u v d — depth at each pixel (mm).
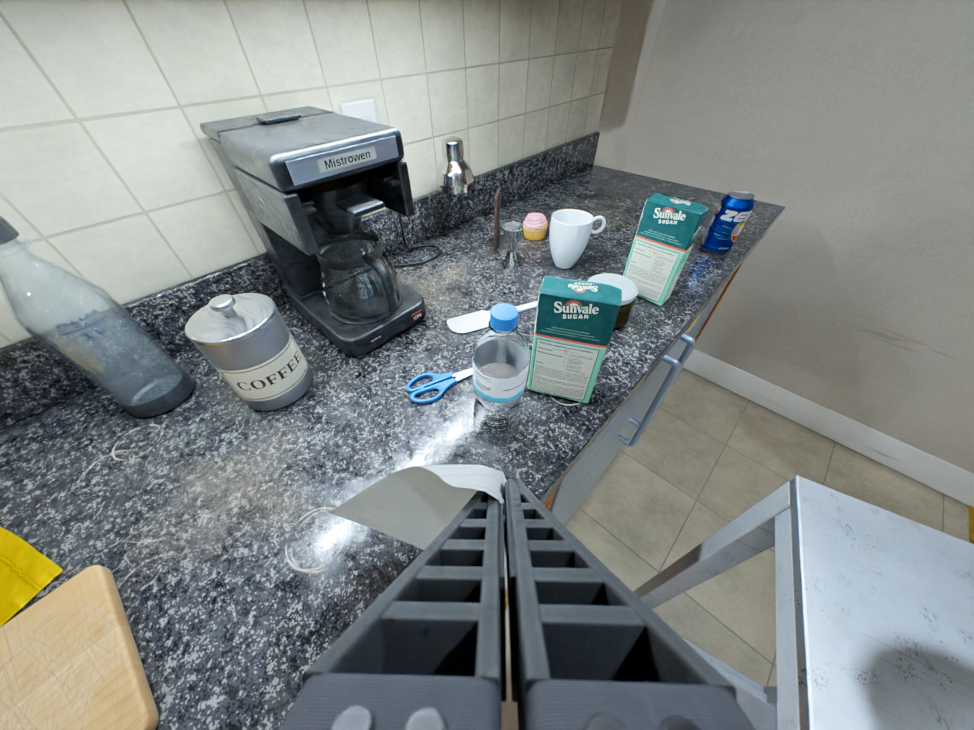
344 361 563
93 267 476
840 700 278
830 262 1183
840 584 333
